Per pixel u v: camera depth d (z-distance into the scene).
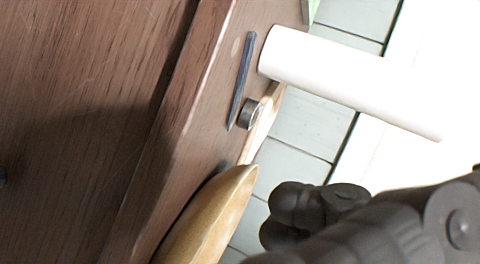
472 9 0.398
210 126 0.250
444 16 0.420
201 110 0.218
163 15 0.229
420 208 0.051
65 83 0.273
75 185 0.270
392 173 0.469
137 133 0.241
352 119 0.495
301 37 0.273
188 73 0.209
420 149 0.446
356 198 0.091
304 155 0.536
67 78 0.272
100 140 0.257
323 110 0.519
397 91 0.230
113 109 0.251
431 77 0.223
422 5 0.424
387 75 0.235
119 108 0.248
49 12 0.281
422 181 0.445
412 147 0.453
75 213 0.271
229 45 0.212
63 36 0.274
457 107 0.208
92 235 0.263
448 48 0.420
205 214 0.259
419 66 0.444
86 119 0.263
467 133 0.410
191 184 0.275
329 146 0.515
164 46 0.229
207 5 0.201
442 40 0.424
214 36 0.200
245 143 0.405
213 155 0.296
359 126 0.481
